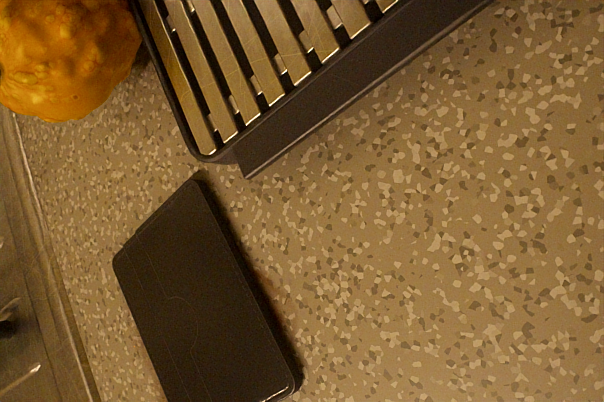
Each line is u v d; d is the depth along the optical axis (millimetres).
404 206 165
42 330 288
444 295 158
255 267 201
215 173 212
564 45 138
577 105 136
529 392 145
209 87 187
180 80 196
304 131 163
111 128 250
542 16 141
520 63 144
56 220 280
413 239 163
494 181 149
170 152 227
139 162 239
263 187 198
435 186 159
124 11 207
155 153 233
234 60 180
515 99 145
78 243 268
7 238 321
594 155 134
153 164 234
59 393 280
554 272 141
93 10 193
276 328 193
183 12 194
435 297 160
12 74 189
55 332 280
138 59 238
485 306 151
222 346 204
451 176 156
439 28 137
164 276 224
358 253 175
